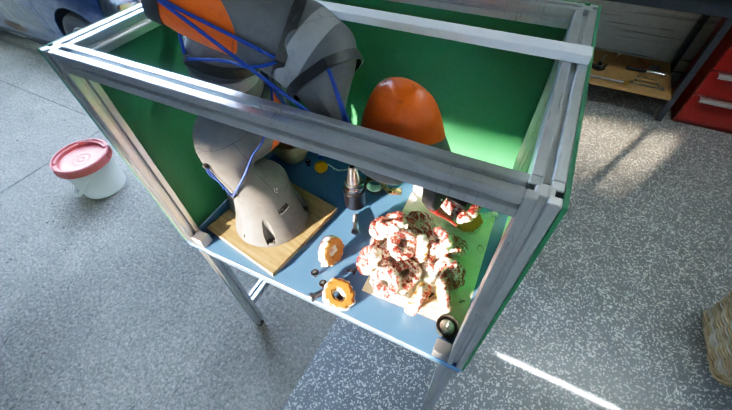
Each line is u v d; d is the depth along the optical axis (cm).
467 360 80.6
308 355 159.9
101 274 189.8
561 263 187.3
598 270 184.1
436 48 93.4
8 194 230.3
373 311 96.9
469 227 110.8
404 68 101.9
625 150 243.3
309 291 101.2
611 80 262.0
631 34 279.5
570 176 40.8
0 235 208.6
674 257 188.0
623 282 179.4
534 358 156.7
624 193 218.0
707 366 152.8
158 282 185.8
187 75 94.9
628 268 184.4
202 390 151.5
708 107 245.4
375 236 106.5
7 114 289.5
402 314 96.1
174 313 174.4
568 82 55.2
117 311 175.8
